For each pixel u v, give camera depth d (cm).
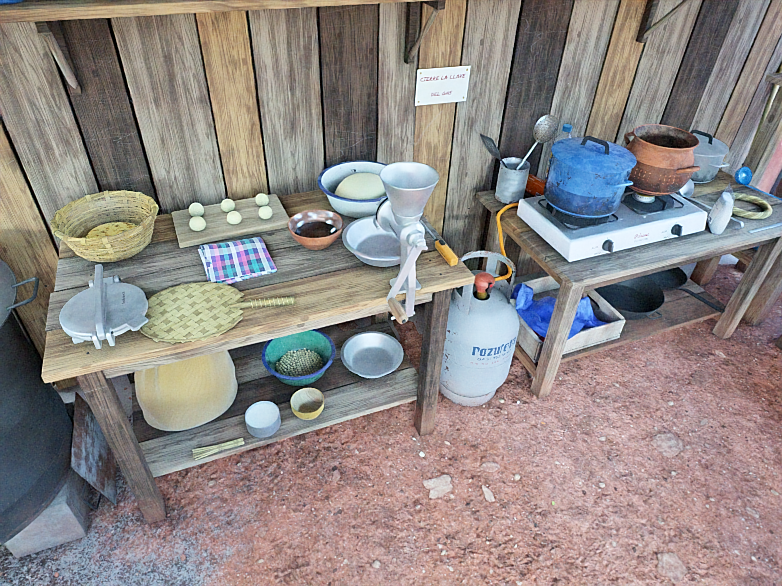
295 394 181.4
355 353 204.0
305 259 152.5
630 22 200.8
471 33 180.3
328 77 171.3
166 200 175.5
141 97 154.8
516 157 218.5
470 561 161.4
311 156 185.1
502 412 205.1
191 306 134.6
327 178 175.6
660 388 216.7
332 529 167.9
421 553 162.8
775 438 199.2
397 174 131.1
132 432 147.3
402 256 138.2
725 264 286.1
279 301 135.6
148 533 165.3
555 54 196.8
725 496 180.2
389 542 165.2
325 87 172.8
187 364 160.4
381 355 204.1
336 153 188.0
